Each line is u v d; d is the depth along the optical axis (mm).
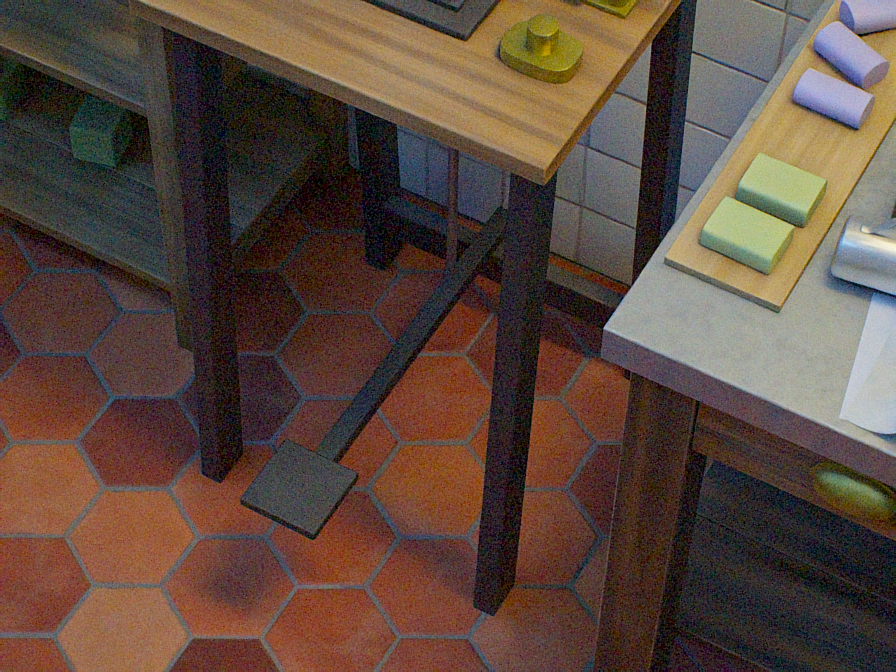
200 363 2897
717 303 2213
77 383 3180
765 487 2861
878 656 2706
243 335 3245
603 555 3024
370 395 2860
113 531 3022
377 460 3112
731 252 2225
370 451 3121
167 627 2929
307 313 3277
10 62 3294
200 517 3041
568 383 3210
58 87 3361
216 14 2382
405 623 2946
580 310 3137
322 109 3298
